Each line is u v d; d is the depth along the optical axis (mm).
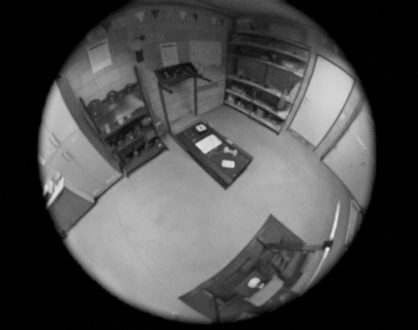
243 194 1487
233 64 2325
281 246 694
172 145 2080
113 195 1371
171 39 1086
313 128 1773
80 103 713
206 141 1929
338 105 987
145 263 804
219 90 2662
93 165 1005
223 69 2250
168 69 1294
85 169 906
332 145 1429
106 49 561
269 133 2339
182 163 1825
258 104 2257
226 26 1345
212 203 1417
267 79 2037
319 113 1481
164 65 1360
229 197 1467
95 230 893
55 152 414
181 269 827
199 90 2216
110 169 1280
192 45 1370
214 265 880
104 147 1307
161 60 1270
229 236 1127
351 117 770
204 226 1218
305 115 1806
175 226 1202
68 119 483
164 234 1119
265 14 771
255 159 1875
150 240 1038
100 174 1156
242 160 1684
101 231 925
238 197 1462
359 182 788
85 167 898
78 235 655
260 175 1673
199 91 2236
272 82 1991
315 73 1082
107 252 730
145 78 1306
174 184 1586
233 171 1564
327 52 541
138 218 1211
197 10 810
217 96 2755
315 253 657
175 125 2090
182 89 1936
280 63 1538
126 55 844
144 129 1635
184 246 1039
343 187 1249
